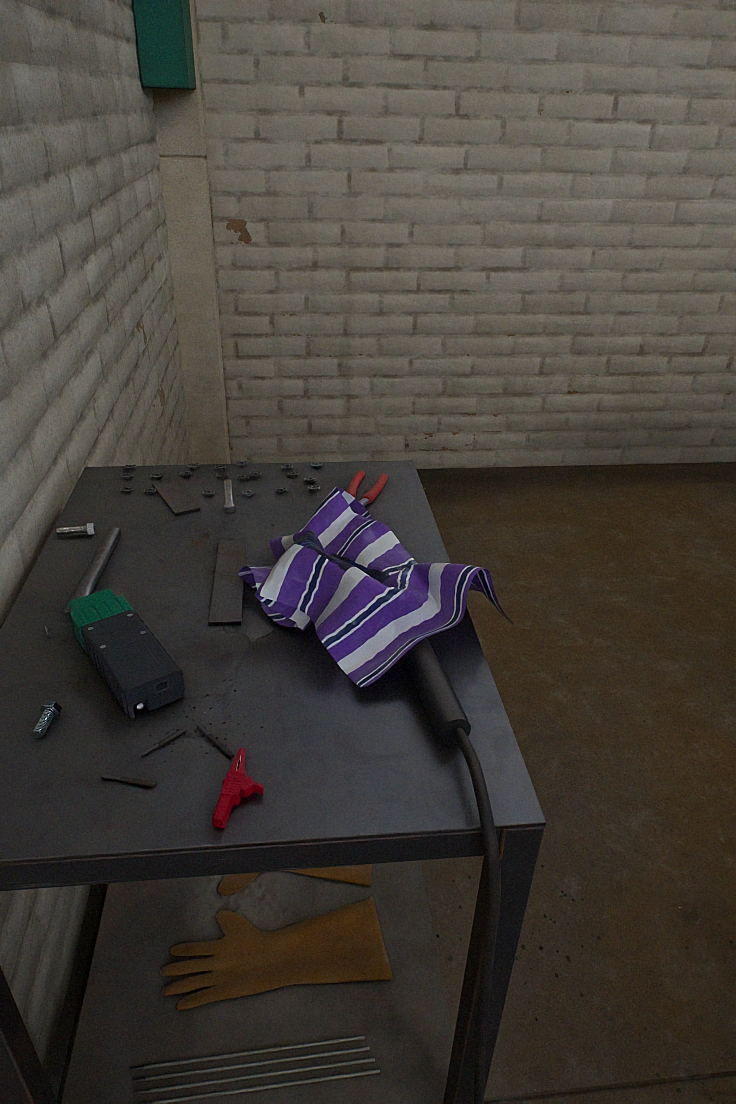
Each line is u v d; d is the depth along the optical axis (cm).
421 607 85.9
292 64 249.3
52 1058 120.3
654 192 281.9
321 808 68.9
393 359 305.6
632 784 181.5
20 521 113.9
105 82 177.5
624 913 152.5
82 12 158.6
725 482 328.8
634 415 329.9
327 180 268.6
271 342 296.7
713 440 340.7
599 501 310.2
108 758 73.4
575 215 283.2
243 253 278.6
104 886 153.1
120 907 131.8
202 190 261.6
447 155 268.2
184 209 264.2
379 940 127.4
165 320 254.8
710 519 299.0
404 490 125.1
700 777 183.9
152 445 225.6
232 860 66.6
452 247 285.3
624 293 301.3
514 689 209.8
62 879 65.7
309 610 89.2
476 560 268.2
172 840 65.5
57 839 65.4
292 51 247.8
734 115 270.9
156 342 236.1
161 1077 108.8
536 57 255.5
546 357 312.0
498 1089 124.8
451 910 152.2
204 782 71.1
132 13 213.9
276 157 263.1
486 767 73.6
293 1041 113.8
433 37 249.2
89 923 141.9
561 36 253.1
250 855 66.5
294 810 68.6
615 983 140.3
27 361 118.2
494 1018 85.8
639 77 261.5
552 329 305.4
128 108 205.0
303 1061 111.4
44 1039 115.7
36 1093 86.4
